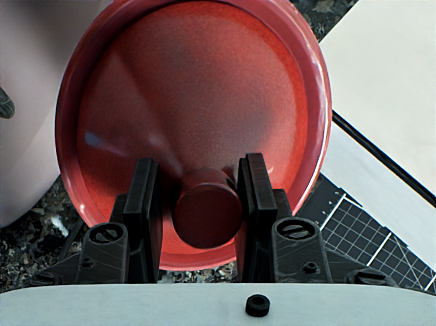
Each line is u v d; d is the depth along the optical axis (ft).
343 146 0.897
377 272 0.279
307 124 0.511
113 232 0.332
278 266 0.277
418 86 0.825
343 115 0.846
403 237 0.999
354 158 0.901
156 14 0.435
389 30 0.834
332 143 0.919
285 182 0.545
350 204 1.044
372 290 0.219
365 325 0.195
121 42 0.449
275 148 0.478
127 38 0.446
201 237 0.377
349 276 0.286
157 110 0.430
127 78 0.449
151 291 0.234
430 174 0.820
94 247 0.315
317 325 0.196
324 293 0.219
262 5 0.431
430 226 0.885
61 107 0.490
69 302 0.232
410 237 0.976
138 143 0.449
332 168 0.998
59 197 1.170
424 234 0.924
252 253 0.352
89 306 0.226
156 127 0.431
